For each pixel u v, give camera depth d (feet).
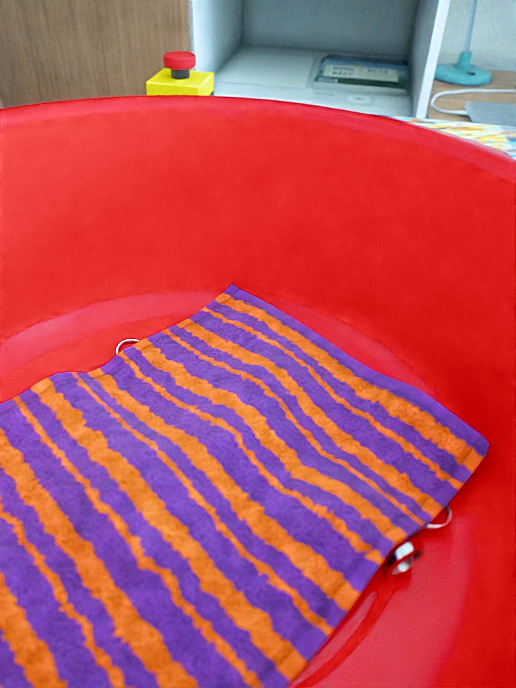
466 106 4.047
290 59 4.826
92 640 0.711
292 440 0.954
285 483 0.885
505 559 0.809
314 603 0.754
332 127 1.067
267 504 0.857
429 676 0.717
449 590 0.808
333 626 0.733
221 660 0.696
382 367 1.160
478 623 0.758
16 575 0.774
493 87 4.592
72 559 0.786
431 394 1.080
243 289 1.296
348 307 1.215
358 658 0.733
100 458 0.880
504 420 0.915
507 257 0.902
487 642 0.727
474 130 2.399
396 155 1.024
